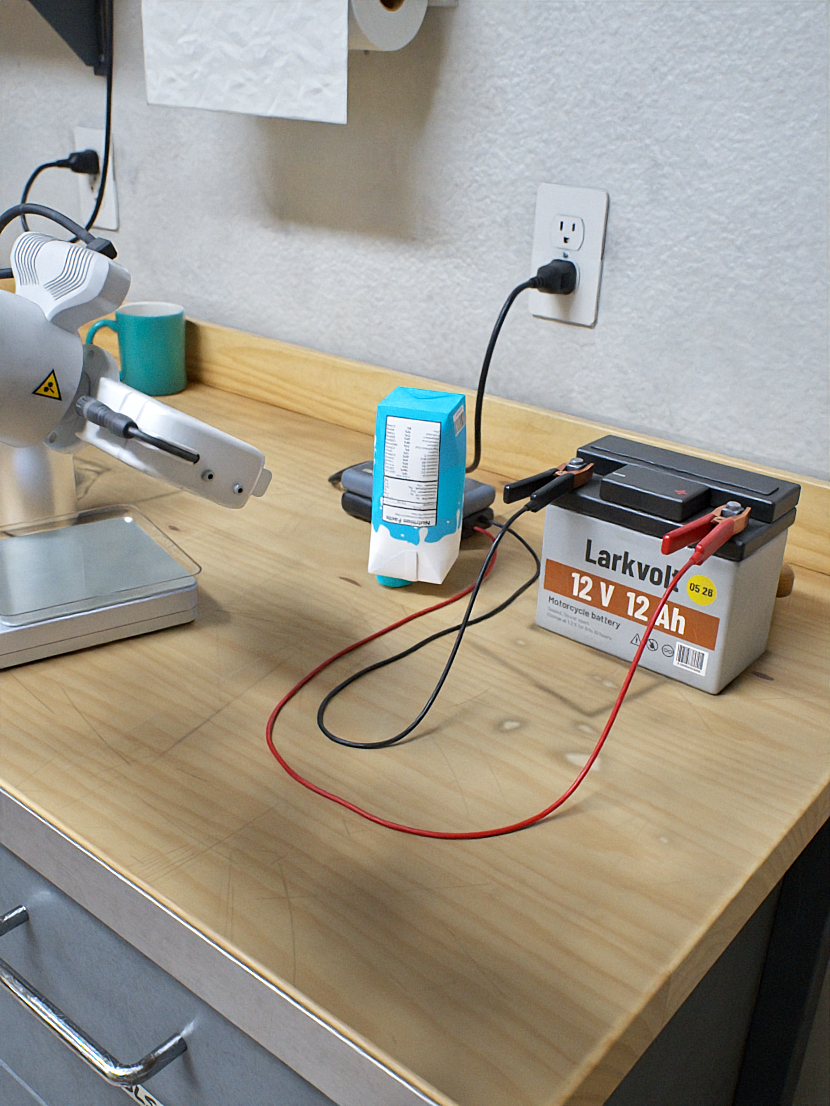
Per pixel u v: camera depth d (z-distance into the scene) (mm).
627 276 976
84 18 1281
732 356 936
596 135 954
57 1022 608
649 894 560
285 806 614
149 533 944
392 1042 471
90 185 1404
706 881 571
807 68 830
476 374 1114
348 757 658
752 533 700
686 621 731
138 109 1312
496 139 1017
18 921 682
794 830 623
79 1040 598
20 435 574
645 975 511
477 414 981
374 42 951
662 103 908
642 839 600
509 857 582
